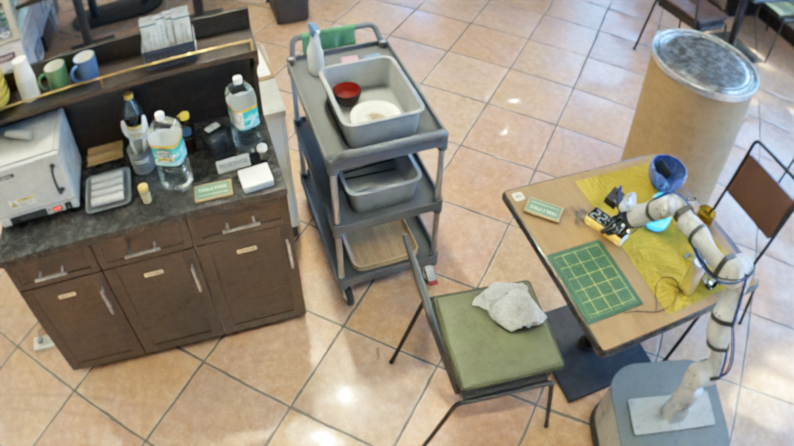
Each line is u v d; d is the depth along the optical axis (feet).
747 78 8.632
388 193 8.245
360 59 8.908
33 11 13.687
